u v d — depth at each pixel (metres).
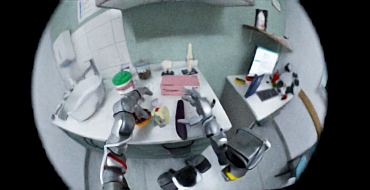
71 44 0.356
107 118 0.403
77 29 0.320
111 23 0.438
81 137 0.378
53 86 0.320
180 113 0.390
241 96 0.727
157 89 0.584
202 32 0.626
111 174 0.103
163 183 0.297
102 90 0.465
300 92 0.474
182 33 0.618
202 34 0.637
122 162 0.168
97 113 0.421
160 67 0.764
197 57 0.769
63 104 0.431
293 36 0.392
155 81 0.652
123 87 0.409
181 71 0.734
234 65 0.872
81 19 0.282
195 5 0.475
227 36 0.658
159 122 0.375
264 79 0.901
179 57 0.748
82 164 0.454
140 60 0.590
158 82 0.642
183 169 0.329
